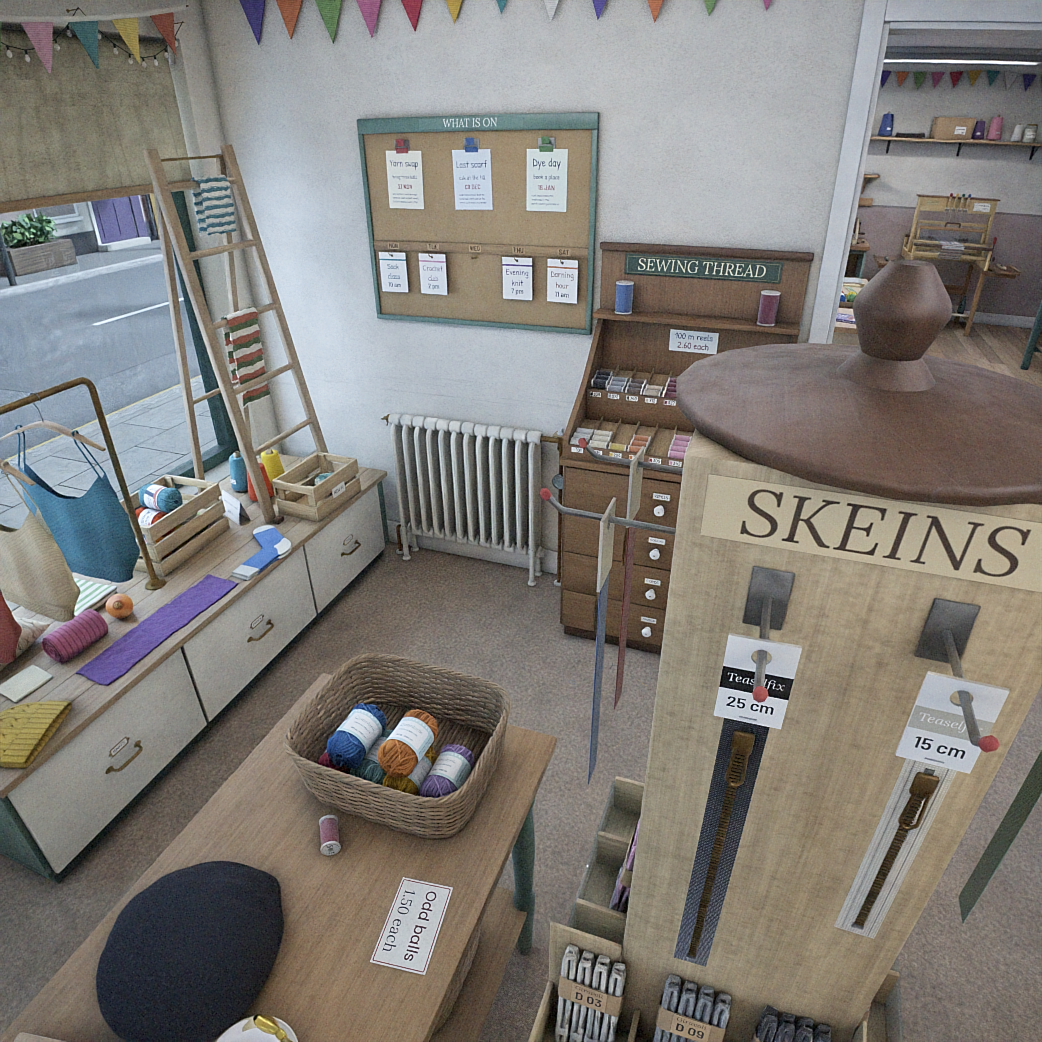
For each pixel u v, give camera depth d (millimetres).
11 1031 881
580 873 1883
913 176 6876
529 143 2319
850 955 544
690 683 466
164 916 932
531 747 1333
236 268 2912
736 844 447
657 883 583
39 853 1738
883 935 519
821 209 2121
